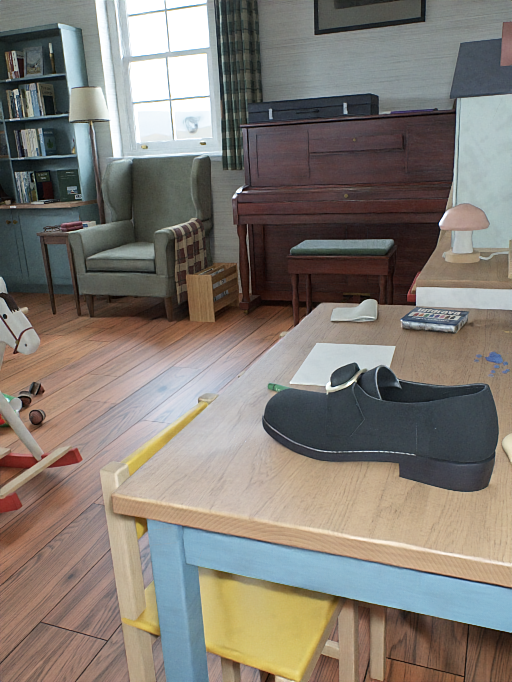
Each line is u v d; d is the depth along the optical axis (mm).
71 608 1536
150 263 3954
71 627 1473
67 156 4713
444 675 1284
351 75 4039
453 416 643
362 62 3992
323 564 660
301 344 1188
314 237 4045
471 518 619
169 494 693
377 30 3905
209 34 4435
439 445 659
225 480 716
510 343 1126
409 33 3844
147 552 1734
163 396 2837
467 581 604
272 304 4375
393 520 623
